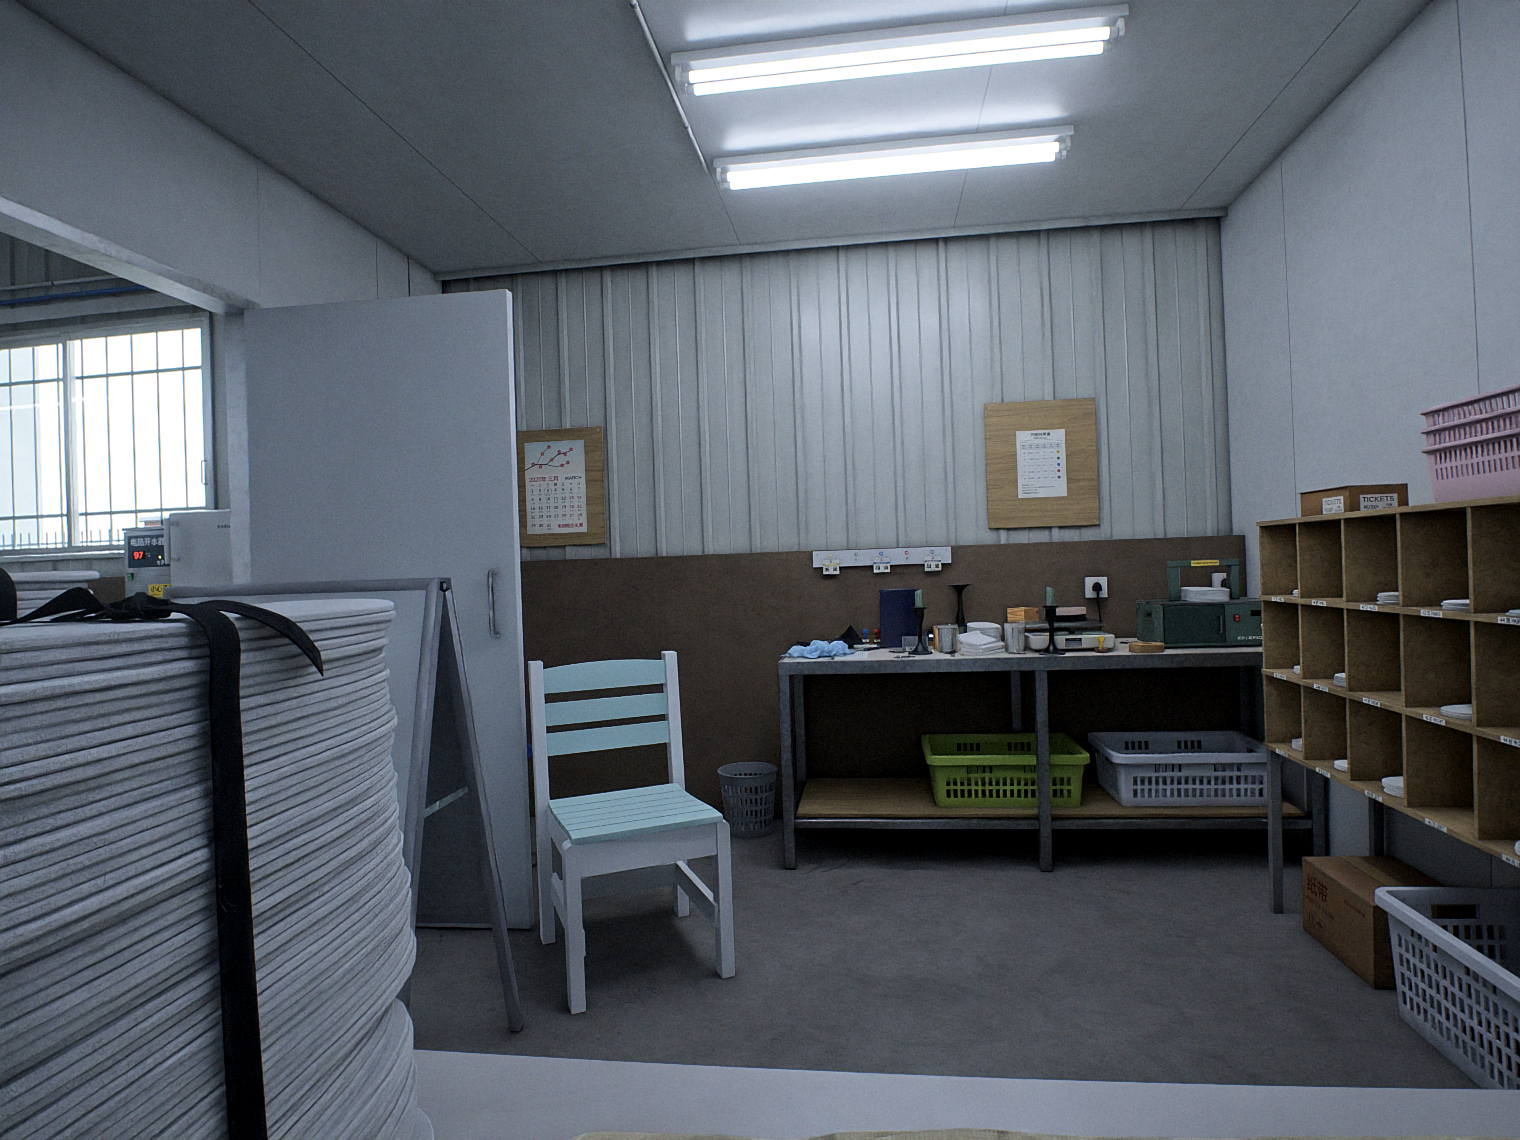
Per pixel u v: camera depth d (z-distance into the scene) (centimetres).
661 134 274.1
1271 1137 45.8
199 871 28.1
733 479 384.2
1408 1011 188.8
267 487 267.7
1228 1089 55.1
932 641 344.3
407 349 262.8
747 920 263.4
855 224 353.6
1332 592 229.2
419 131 265.8
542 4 207.8
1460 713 170.6
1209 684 344.1
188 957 27.8
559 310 393.2
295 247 295.8
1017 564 354.1
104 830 24.6
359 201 313.7
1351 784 206.3
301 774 33.8
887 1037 195.0
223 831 28.9
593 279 392.3
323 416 265.7
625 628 377.0
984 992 213.8
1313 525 229.8
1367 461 254.2
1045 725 294.0
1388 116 235.6
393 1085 39.7
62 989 23.3
